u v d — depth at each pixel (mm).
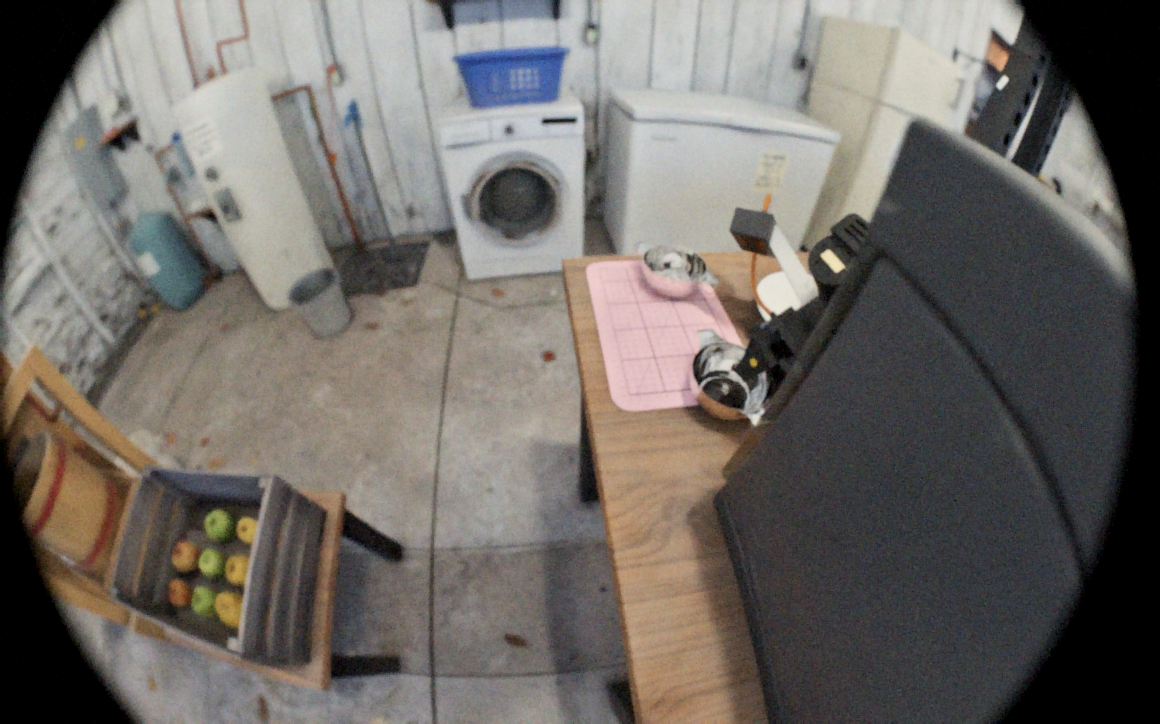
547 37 1510
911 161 94
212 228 1885
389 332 1677
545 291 1851
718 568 277
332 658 526
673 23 1476
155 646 585
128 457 539
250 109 1128
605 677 783
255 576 421
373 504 1120
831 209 1813
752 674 212
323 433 1300
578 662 815
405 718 672
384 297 1857
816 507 173
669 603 261
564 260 577
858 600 129
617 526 309
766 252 401
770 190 1624
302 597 522
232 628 465
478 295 1841
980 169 66
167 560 491
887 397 125
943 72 1006
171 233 1621
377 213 2124
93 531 386
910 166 95
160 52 910
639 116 1334
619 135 1597
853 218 268
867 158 1450
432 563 1005
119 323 1741
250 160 1248
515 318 1722
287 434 1287
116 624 558
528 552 1035
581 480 1033
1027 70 105
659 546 295
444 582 964
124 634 549
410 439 1296
